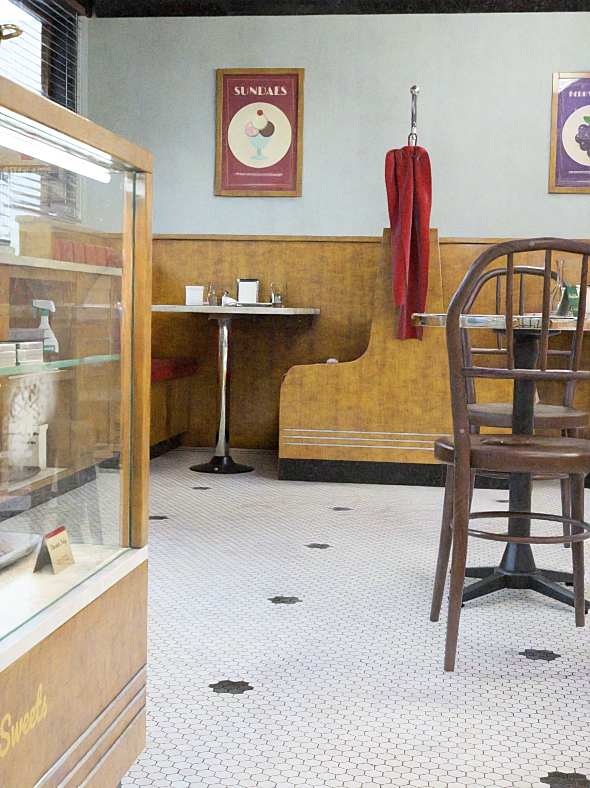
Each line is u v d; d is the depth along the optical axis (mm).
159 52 6242
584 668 2506
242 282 6087
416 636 2724
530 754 2009
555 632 2785
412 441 5064
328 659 2530
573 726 2150
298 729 2104
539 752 2019
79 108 6187
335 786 1856
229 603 2991
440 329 5020
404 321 4963
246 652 2568
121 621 1586
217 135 6206
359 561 3527
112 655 1549
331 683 2368
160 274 6300
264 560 3512
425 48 6051
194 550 3634
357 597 3083
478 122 6038
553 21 5956
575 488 2759
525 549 3106
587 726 2152
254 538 3845
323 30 6116
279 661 2508
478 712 2215
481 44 6011
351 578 3300
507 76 6004
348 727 2120
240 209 6236
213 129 6229
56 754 1340
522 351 3068
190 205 6272
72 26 6023
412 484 5077
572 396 3705
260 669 2449
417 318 3026
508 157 6029
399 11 6037
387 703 2254
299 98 6134
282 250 6201
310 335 6210
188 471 5380
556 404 6058
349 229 6164
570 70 5960
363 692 2316
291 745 2026
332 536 3908
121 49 6269
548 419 3395
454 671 2465
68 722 1379
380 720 2160
